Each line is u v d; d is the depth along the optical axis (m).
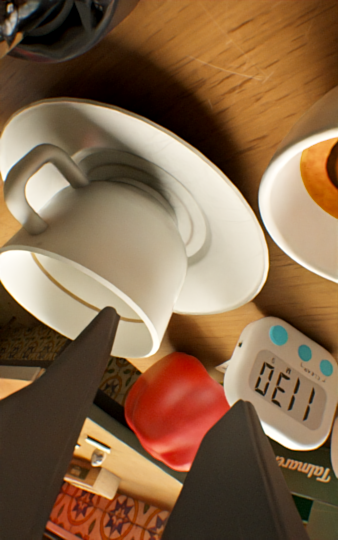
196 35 0.157
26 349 2.824
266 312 0.272
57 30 0.148
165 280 0.196
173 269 0.202
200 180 0.190
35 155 0.179
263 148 0.181
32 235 0.184
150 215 0.197
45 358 2.559
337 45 0.140
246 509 0.067
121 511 1.441
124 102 0.193
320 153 0.139
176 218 0.229
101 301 0.250
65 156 0.191
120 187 0.202
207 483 0.079
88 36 0.145
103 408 0.808
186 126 0.189
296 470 0.395
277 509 0.064
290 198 0.147
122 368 1.981
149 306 0.186
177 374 0.326
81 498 1.601
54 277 0.243
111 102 0.196
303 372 0.261
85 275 0.253
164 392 0.321
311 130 0.112
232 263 0.227
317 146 0.137
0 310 3.048
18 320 3.053
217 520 0.071
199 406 0.316
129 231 0.189
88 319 0.245
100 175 0.230
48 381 0.054
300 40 0.144
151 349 0.207
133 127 0.180
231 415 0.086
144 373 0.358
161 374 0.333
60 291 0.245
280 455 0.412
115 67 0.181
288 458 0.406
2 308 2.996
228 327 0.306
